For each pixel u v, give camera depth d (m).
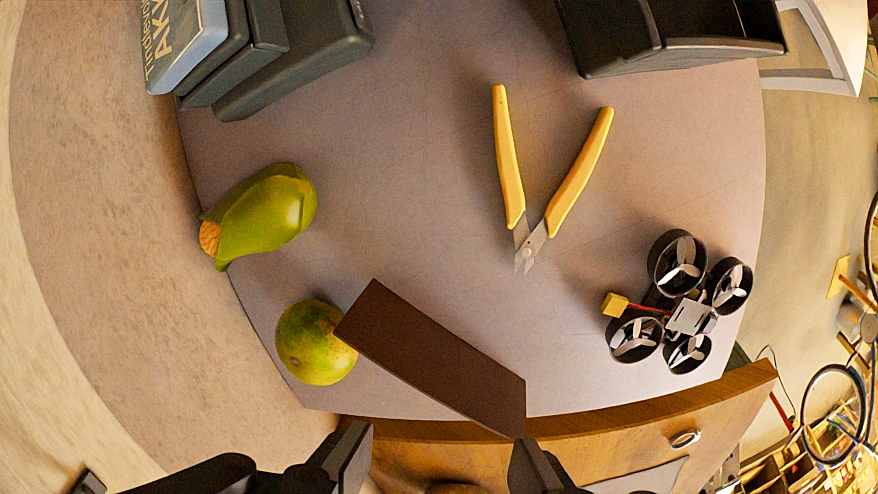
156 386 0.179
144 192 0.196
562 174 0.193
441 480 0.424
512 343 0.254
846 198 0.595
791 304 0.946
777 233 0.859
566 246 0.212
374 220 0.232
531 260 0.213
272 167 0.188
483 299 0.242
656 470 0.341
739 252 0.180
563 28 0.153
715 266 0.185
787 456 1.209
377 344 0.202
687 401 0.295
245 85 0.160
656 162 0.174
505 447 0.352
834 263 0.752
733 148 0.152
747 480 1.393
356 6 0.142
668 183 0.177
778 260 0.900
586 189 0.193
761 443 1.430
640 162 0.177
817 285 0.845
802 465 0.930
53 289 0.096
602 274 0.215
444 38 0.171
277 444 0.304
